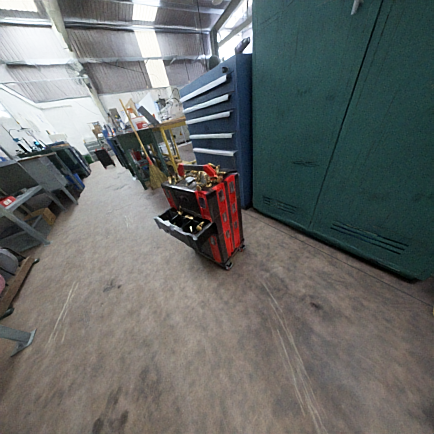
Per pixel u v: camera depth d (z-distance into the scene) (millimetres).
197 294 754
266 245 925
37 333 748
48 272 1116
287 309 625
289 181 819
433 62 354
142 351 603
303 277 721
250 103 833
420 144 423
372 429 377
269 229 1036
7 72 4912
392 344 488
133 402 493
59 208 2307
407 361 453
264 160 886
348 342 511
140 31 6364
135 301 788
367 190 568
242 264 847
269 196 996
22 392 570
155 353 589
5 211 1199
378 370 450
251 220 1155
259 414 427
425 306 548
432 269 529
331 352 499
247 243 969
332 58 478
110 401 505
